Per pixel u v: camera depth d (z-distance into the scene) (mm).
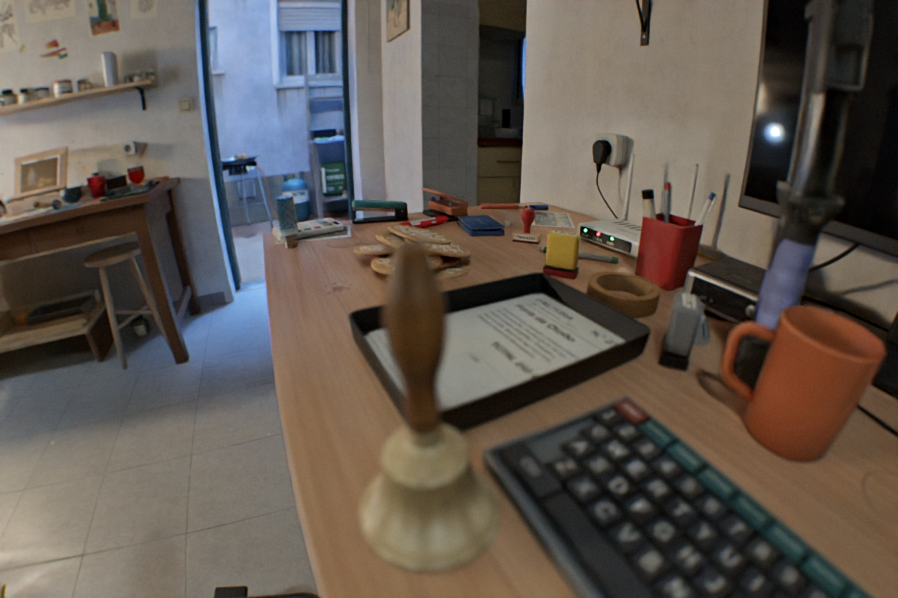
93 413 1236
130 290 1894
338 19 3665
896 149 273
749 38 490
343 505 215
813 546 165
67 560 697
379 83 2124
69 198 1218
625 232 667
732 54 526
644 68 695
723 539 169
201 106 1740
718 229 648
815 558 143
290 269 580
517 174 2121
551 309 441
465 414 264
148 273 1398
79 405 1266
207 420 1285
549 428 259
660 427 249
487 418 279
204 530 880
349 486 228
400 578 174
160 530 851
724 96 566
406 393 169
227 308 2145
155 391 1408
